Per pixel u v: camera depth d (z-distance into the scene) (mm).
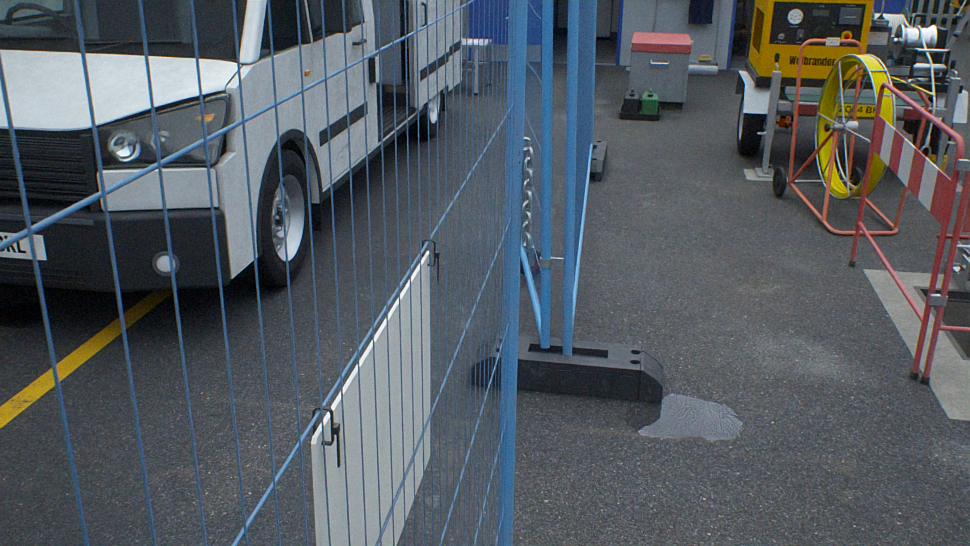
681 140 7765
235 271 3984
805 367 3907
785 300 4580
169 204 3789
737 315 4403
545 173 3448
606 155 7083
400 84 6953
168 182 3756
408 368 1068
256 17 4078
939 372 3879
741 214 5879
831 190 5936
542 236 3545
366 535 902
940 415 3545
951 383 3789
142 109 3728
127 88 3831
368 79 5702
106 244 3770
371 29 5686
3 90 332
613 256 5135
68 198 3766
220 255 3875
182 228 3801
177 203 3793
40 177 3903
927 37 6870
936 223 5755
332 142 5120
